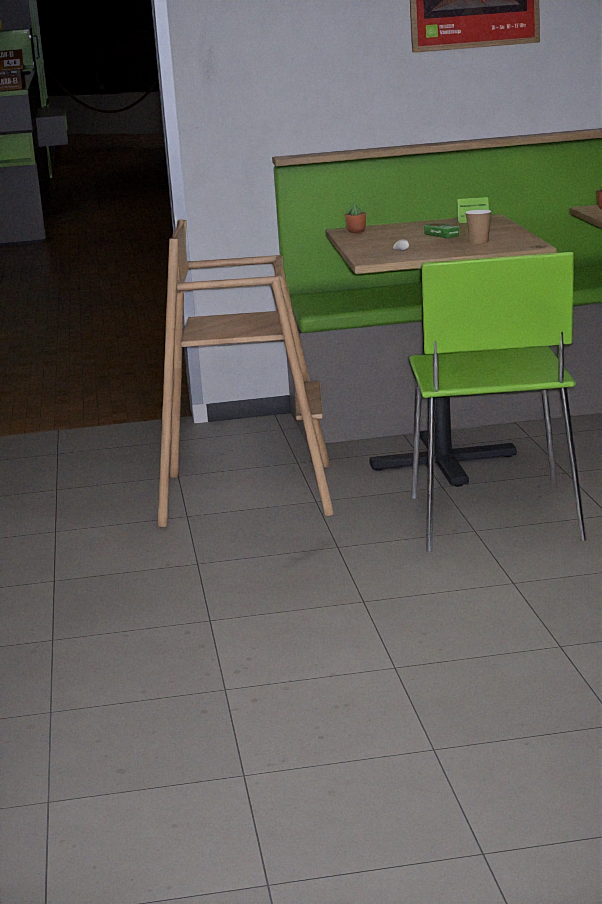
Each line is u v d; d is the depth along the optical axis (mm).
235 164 5330
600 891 2649
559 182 5458
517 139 5359
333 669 3555
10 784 3146
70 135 16464
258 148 5326
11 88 9505
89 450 5349
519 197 5452
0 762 3238
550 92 5420
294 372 4413
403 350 5181
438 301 3998
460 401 5265
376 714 3328
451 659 3563
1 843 2931
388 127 5371
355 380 5187
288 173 5305
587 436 5112
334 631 3757
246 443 5301
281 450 5197
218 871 2789
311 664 3589
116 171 13086
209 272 5429
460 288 3983
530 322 4034
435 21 5265
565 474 4759
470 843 2820
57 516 4709
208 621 3868
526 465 4868
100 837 2927
